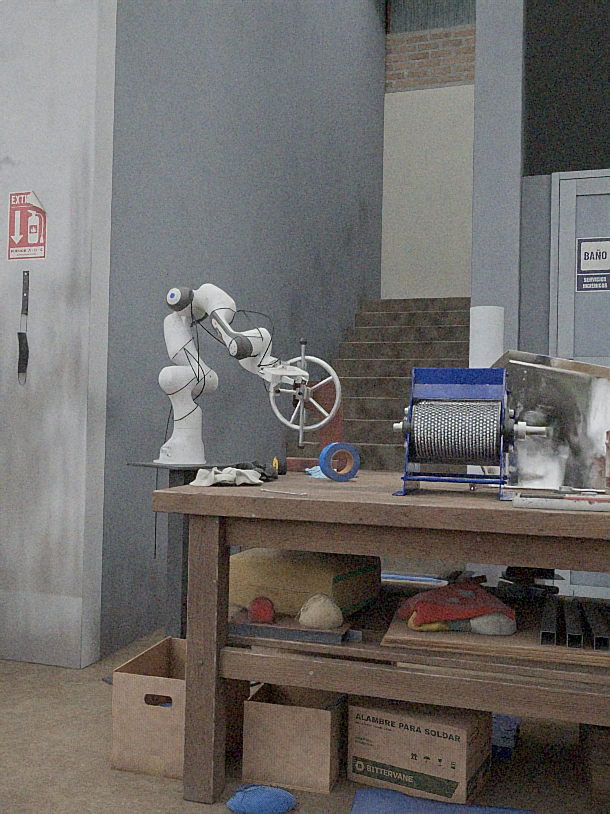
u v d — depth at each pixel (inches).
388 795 81.99
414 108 353.78
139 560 145.57
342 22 282.75
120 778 89.34
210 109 173.04
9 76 134.23
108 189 133.20
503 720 109.17
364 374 270.12
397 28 383.65
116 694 91.64
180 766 89.31
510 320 163.71
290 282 229.58
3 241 133.81
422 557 79.21
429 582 169.64
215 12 174.79
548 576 104.64
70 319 129.49
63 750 96.52
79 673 125.75
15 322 132.70
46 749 96.69
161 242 151.93
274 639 85.83
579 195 169.89
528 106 223.92
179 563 120.56
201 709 84.12
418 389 89.65
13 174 133.52
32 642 130.23
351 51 296.39
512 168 164.31
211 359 175.74
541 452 100.66
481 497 85.11
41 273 131.38
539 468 100.23
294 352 234.34
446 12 376.61
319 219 258.01
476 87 166.92
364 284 324.16
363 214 320.32
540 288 172.63
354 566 95.46
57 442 129.68
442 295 348.07
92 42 129.47
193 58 164.32
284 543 83.62
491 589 104.91
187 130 162.13
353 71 299.95
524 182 174.17
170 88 154.51
